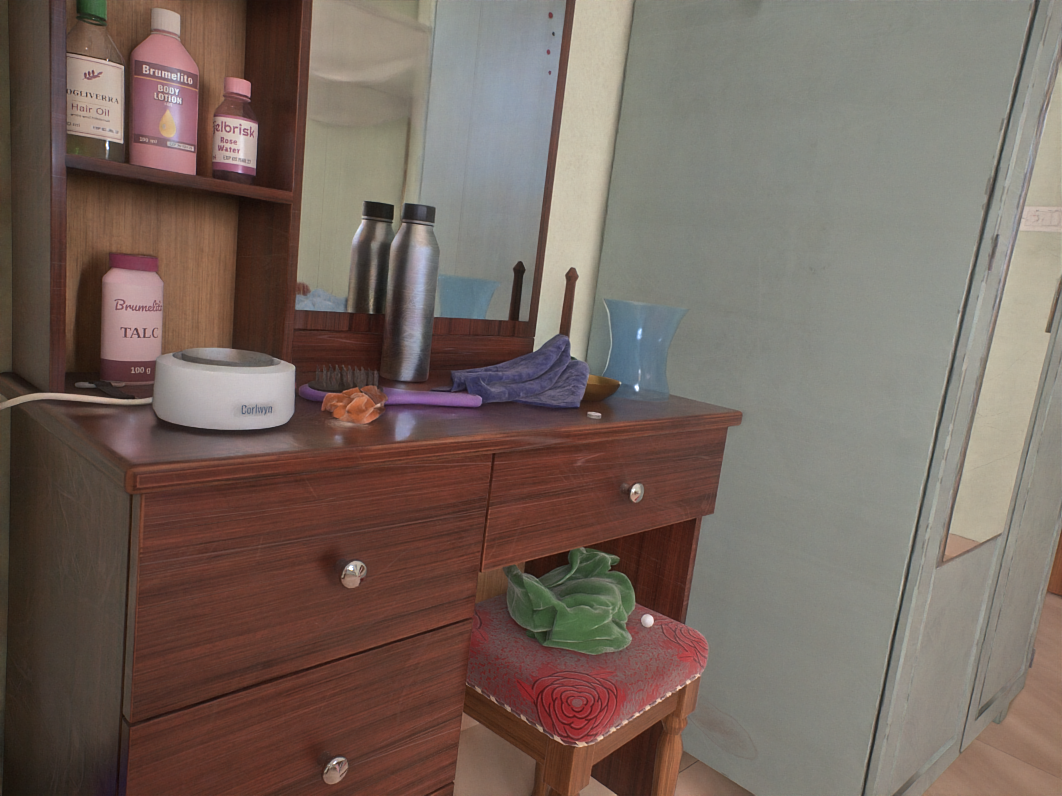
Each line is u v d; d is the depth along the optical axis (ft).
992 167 3.522
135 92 2.833
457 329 4.286
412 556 2.785
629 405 3.877
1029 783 5.436
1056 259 4.208
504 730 3.429
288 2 3.007
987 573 4.706
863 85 3.897
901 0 3.766
